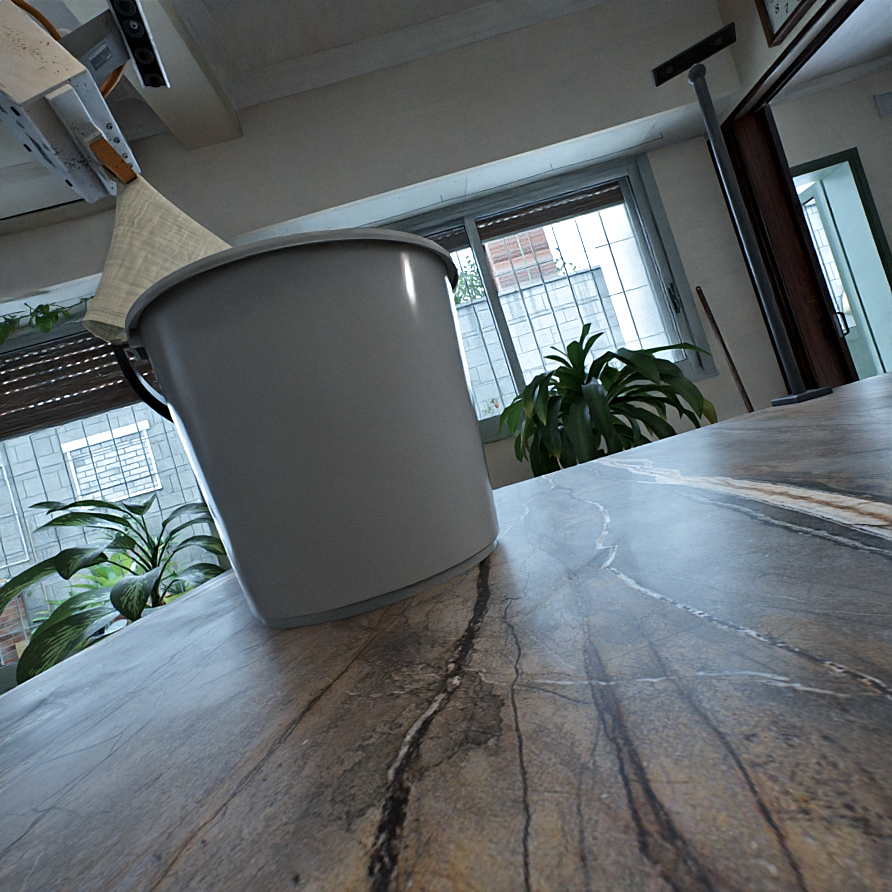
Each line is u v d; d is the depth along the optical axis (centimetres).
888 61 324.5
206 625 41.0
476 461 36.6
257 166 197.4
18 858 15.4
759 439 52.5
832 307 200.7
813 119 325.1
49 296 202.9
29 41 36.9
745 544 23.1
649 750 11.7
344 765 14.8
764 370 222.7
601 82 199.1
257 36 178.3
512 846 10.1
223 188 197.0
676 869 8.7
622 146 216.4
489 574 31.2
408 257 33.5
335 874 10.8
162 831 14.4
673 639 16.4
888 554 18.1
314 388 29.6
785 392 222.3
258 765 16.3
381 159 197.6
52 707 30.6
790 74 189.0
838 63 311.3
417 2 183.2
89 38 42.3
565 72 199.2
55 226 196.2
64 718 27.7
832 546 20.1
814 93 325.8
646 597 20.4
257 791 14.8
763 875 8.2
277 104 198.4
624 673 15.2
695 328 222.8
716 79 199.2
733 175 80.1
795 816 9.1
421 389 32.7
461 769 13.0
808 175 327.3
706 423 221.7
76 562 160.4
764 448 46.4
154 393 40.4
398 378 31.6
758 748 10.8
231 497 31.8
